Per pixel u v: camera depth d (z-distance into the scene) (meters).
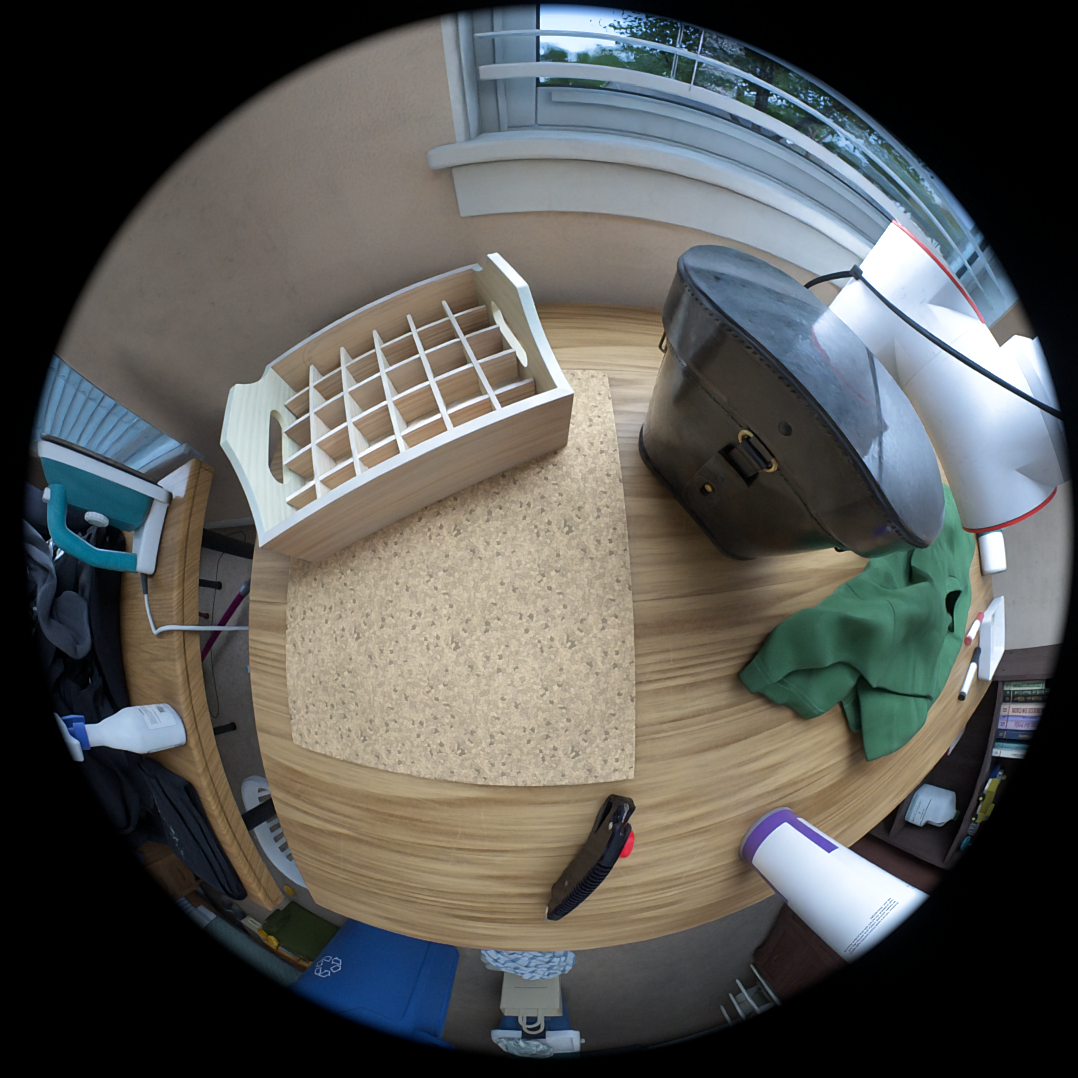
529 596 0.201
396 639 0.192
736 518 0.167
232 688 0.803
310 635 0.189
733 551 0.199
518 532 0.212
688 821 0.159
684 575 0.209
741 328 0.081
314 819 0.147
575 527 0.213
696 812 0.161
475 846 0.154
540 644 0.193
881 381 0.081
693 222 0.183
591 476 0.223
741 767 0.170
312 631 0.190
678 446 0.174
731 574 0.209
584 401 0.241
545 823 0.162
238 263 0.141
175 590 0.215
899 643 0.143
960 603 0.156
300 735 0.167
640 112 0.104
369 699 0.179
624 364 0.258
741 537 0.174
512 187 0.160
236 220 0.093
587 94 0.086
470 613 0.197
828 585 0.207
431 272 0.251
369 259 0.214
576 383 0.246
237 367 0.284
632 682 0.187
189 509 0.254
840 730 0.170
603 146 0.113
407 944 0.394
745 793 0.162
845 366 0.080
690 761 0.174
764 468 0.112
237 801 0.629
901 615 0.137
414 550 0.208
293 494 0.177
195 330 0.182
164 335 0.150
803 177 0.115
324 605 0.196
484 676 0.187
